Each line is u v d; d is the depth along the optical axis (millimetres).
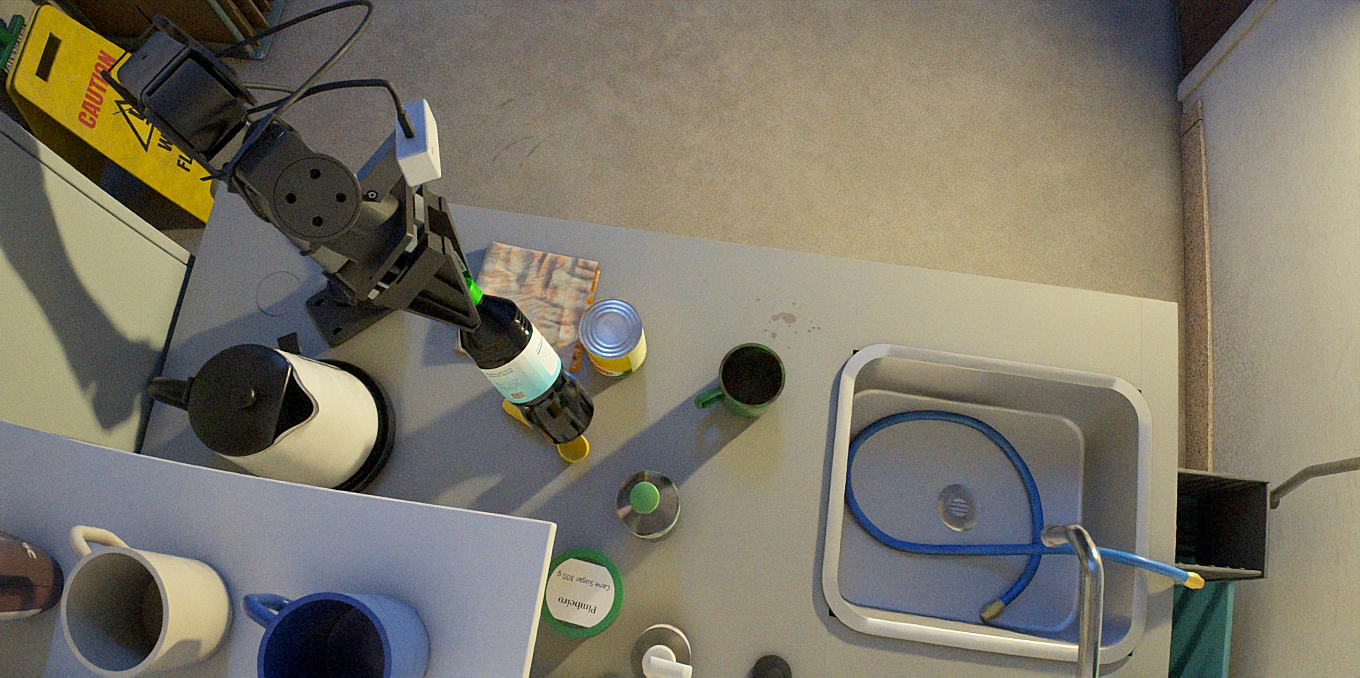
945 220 2147
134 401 1082
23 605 544
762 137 2212
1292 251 1673
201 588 544
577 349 1125
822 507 1072
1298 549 1508
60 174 890
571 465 1087
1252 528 1439
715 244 1169
